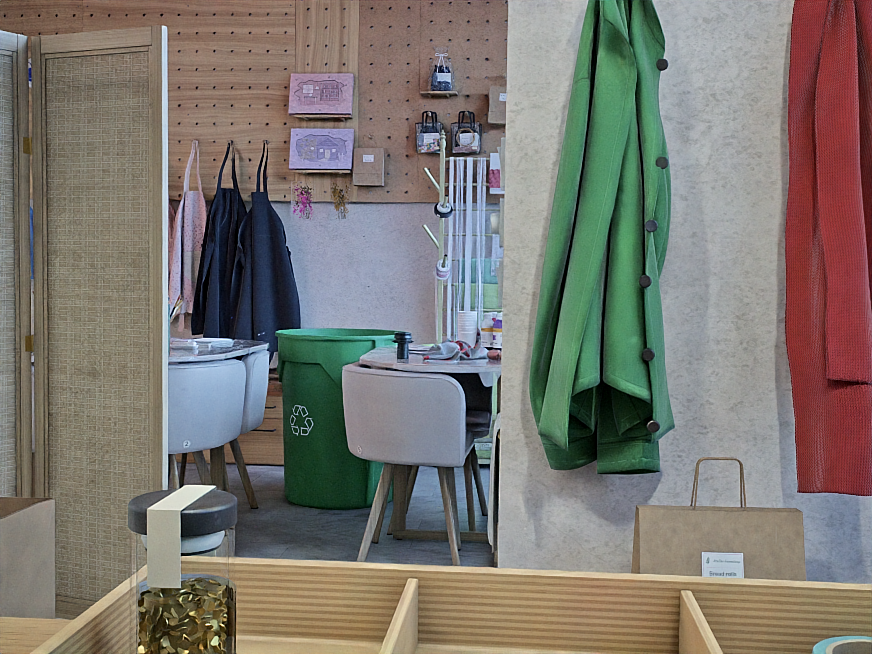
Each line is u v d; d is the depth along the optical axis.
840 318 1.462
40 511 0.541
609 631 0.375
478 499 4.795
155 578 0.301
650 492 1.642
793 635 0.369
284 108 5.834
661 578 0.373
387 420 3.512
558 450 1.588
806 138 1.546
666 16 1.599
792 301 1.533
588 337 1.451
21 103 2.808
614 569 1.654
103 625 0.332
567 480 1.653
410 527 4.250
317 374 4.495
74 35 2.763
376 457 3.562
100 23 5.905
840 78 1.508
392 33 5.754
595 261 1.444
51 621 0.418
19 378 2.843
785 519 1.502
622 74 1.460
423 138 5.702
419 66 5.751
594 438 1.600
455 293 5.704
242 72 5.845
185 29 5.861
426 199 5.788
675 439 1.634
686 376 1.627
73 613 2.859
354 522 4.321
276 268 5.828
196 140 5.864
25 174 2.827
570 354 1.454
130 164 2.723
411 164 5.785
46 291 2.845
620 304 1.456
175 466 3.769
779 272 1.605
